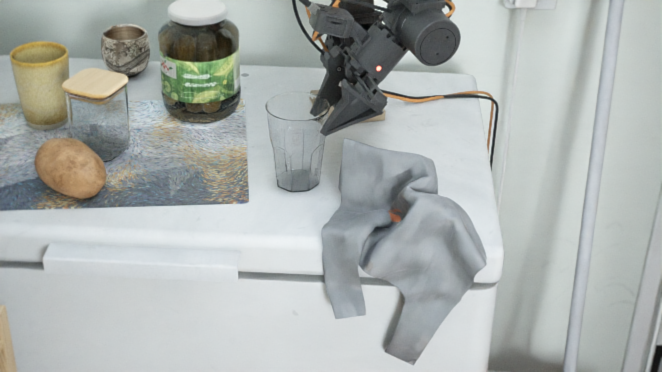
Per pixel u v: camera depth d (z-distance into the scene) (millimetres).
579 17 1781
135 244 1306
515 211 1987
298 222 1329
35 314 1376
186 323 1372
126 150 1473
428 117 1586
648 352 1266
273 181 1414
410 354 1342
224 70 1509
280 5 1795
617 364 2167
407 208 1294
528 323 2123
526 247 2028
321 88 1394
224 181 1407
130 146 1483
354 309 1299
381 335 1368
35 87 1472
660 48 1803
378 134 1536
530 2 1704
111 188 1385
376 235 1303
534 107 1872
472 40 1812
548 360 2170
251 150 1486
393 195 1337
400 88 1671
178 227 1312
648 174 1932
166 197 1369
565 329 2127
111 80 1418
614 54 1684
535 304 2098
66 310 1370
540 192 1963
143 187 1389
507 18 1788
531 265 2049
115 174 1416
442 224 1267
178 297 1351
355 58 1328
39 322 1383
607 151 1911
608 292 2074
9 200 1353
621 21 1673
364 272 1312
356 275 1292
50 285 1350
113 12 1815
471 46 1817
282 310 1354
